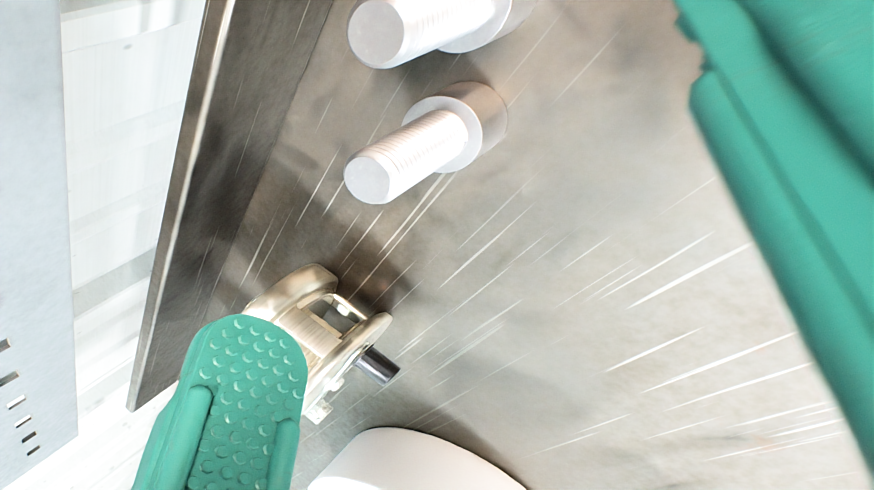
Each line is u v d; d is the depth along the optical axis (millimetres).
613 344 216
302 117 248
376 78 213
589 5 156
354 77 219
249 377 121
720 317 184
